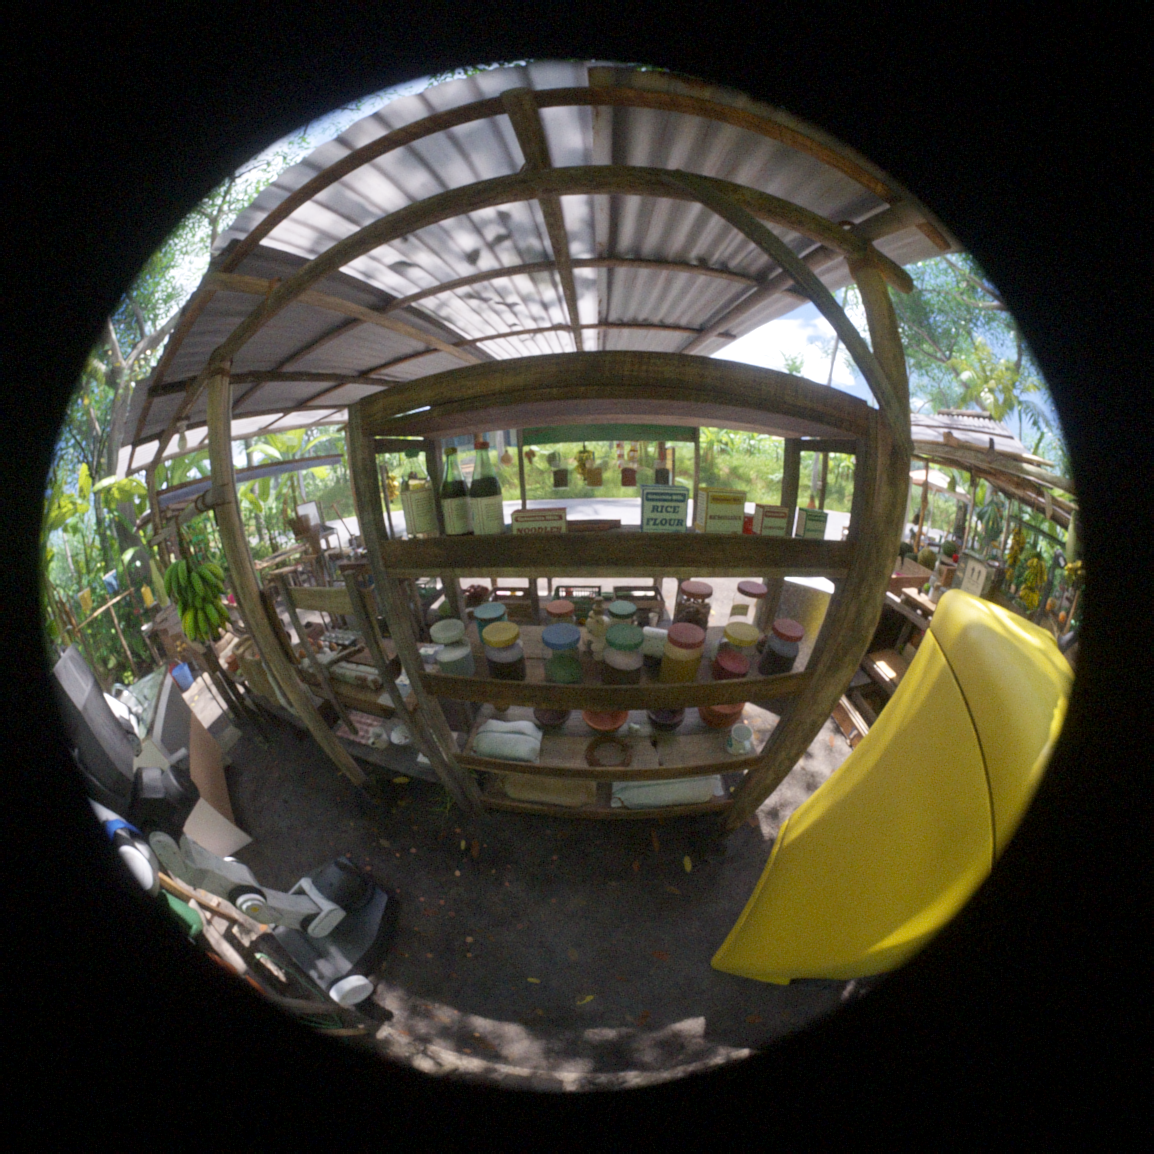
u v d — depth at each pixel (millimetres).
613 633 727
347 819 938
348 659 974
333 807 977
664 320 1112
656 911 618
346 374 1312
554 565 579
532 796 1041
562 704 727
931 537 3055
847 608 532
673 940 469
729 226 306
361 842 840
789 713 701
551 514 618
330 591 685
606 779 862
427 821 1045
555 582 3788
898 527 322
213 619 532
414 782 1256
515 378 449
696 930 487
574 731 1077
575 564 573
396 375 1669
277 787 945
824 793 633
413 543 595
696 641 664
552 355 426
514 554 579
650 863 845
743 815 743
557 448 13484
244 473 1520
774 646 685
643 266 593
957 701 184
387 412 487
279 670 717
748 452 14860
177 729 591
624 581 3714
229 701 1235
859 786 435
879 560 368
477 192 191
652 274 671
